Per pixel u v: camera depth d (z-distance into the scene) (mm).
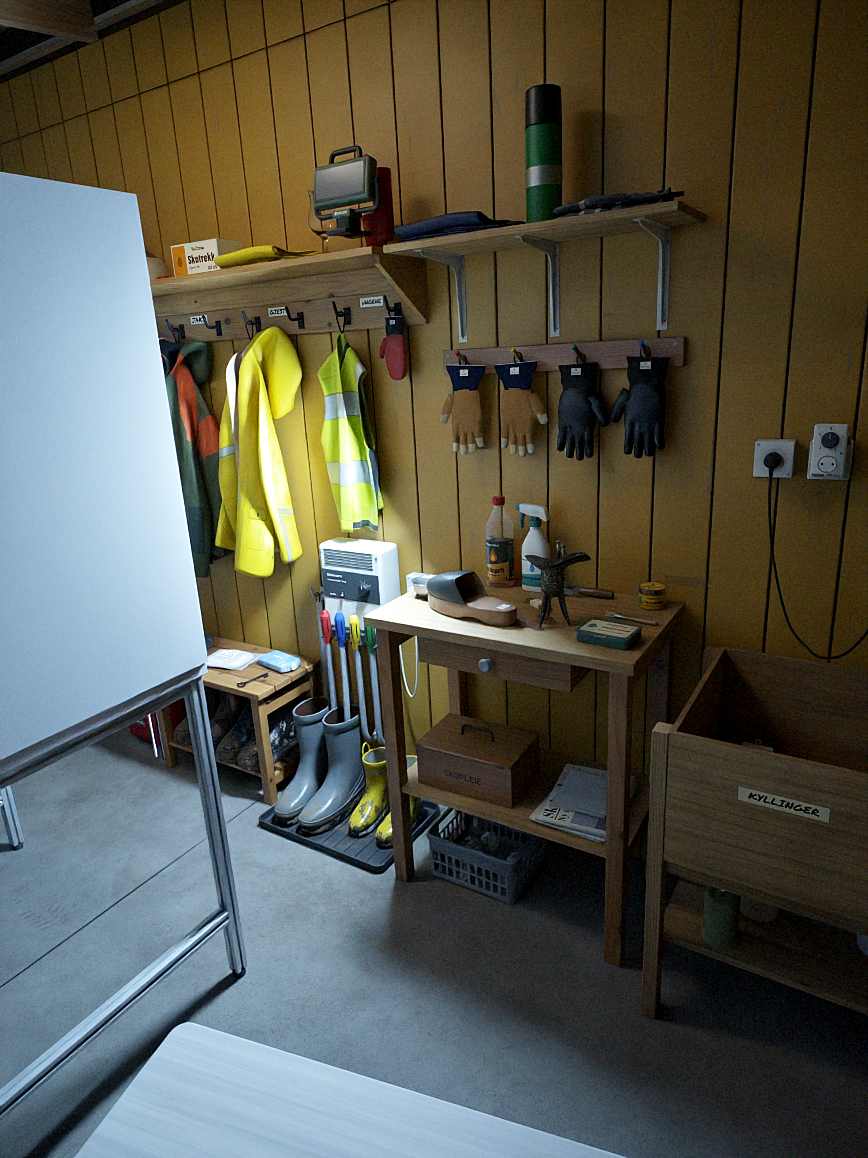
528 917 2056
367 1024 1756
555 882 2184
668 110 1661
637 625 1806
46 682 1349
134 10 2355
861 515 1677
